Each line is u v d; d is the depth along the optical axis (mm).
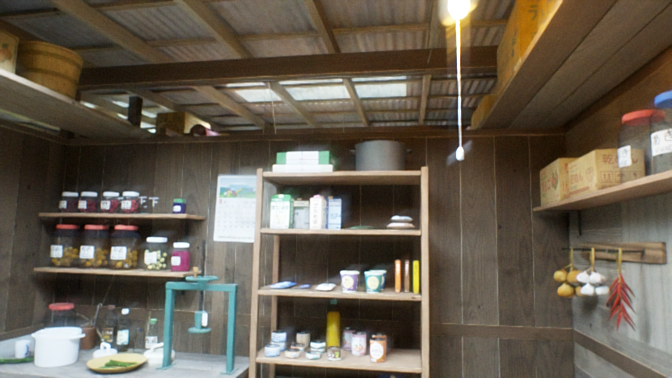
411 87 3835
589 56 1514
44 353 2254
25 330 2604
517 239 2406
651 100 1560
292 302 2565
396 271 2237
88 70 2981
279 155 2384
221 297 2638
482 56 2549
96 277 2793
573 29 1327
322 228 2333
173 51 3008
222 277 2652
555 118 2269
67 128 2658
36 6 2368
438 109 4554
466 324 2393
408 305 2455
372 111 4666
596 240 2027
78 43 2870
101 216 2568
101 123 2530
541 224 2395
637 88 1648
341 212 2585
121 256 2553
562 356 2297
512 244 2407
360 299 2505
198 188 2752
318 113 4762
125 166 2857
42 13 2362
